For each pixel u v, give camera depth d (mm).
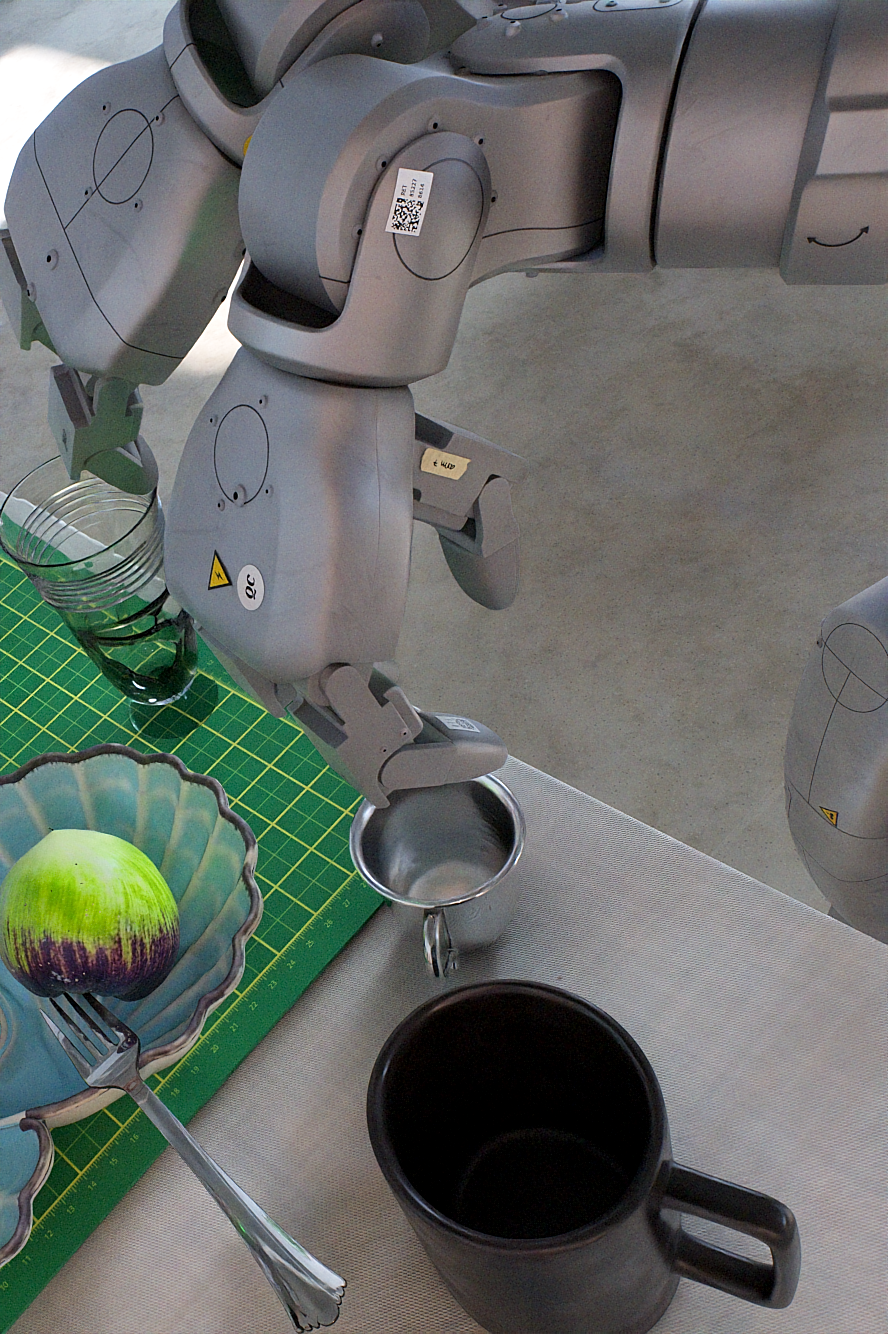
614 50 334
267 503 369
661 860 592
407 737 408
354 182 326
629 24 336
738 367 1963
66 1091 601
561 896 596
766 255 344
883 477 1768
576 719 1689
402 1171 441
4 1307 563
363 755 402
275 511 367
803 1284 485
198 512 400
